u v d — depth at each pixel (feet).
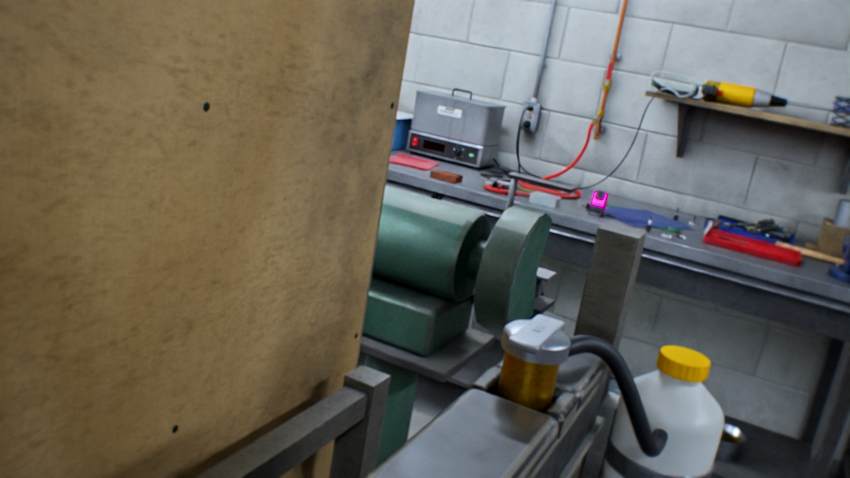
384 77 2.836
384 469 1.339
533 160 10.303
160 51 1.831
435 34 10.656
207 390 2.343
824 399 8.908
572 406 1.733
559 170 10.166
